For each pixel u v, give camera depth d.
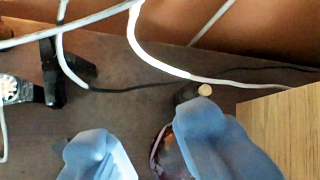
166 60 0.411
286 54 0.497
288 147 0.289
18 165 0.332
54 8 0.390
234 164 0.069
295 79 0.460
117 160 0.097
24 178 0.331
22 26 0.370
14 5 0.390
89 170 0.087
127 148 0.368
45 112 0.353
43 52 0.322
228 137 0.081
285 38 0.429
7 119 0.340
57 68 0.343
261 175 0.064
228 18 0.379
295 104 0.287
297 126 0.280
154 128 0.383
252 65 0.446
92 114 0.367
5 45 0.186
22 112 0.346
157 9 0.369
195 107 0.085
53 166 0.342
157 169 0.293
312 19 0.362
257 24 0.390
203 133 0.082
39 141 0.344
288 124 0.294
